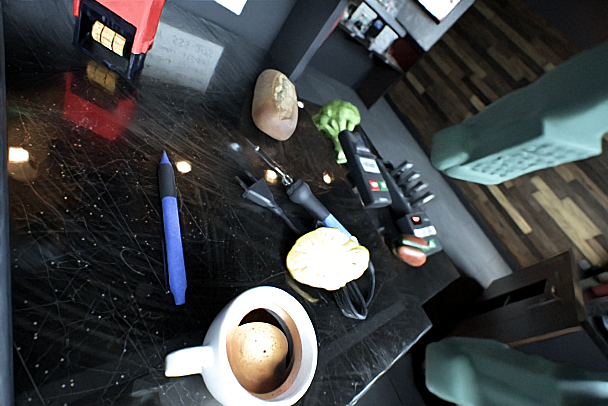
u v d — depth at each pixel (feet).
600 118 0.228
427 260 2.666
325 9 1.534
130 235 0.649
